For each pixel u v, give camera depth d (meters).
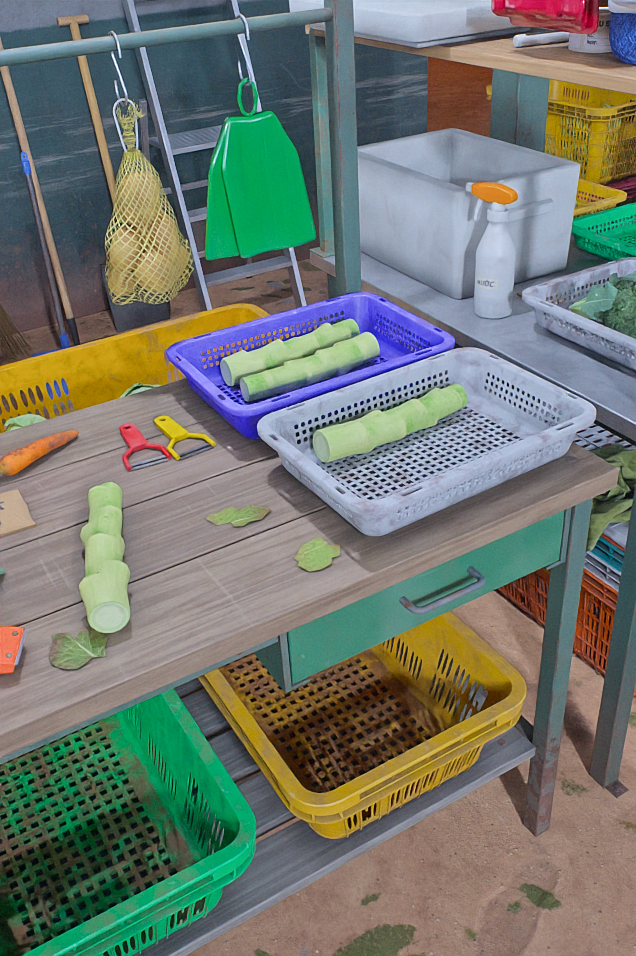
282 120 3.958
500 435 1.336
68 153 3.565
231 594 1.085
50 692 0.967
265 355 1.506
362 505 1.084
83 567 1.143
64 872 1.419
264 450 1.355
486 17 1.488
